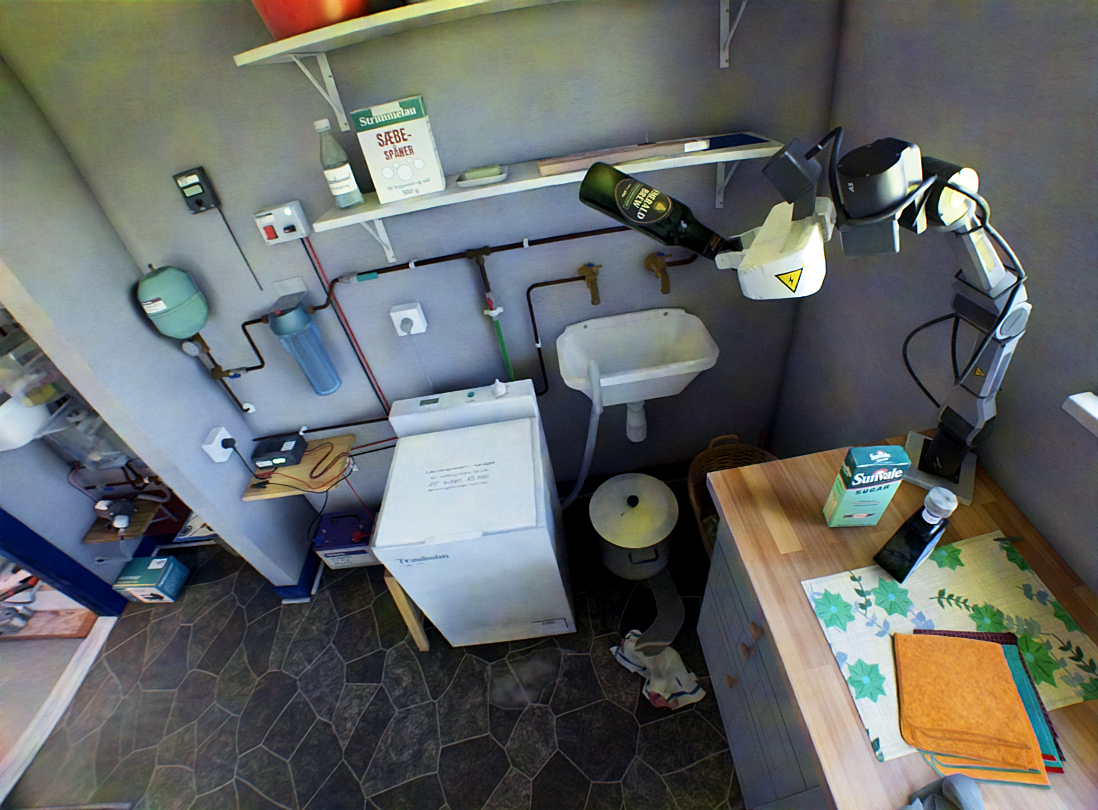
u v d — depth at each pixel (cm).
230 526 139.8
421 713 134.0
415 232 118.6
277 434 160.3
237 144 99.0
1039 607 56.3
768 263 41.7
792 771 65.4
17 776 122.6
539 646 147.2
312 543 180.9
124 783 119.3
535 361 149.2
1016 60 55.2
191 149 97.9
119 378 104.8
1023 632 54.4
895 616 61.1
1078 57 47.5
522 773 117.9
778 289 42.8
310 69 91.2
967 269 48.8
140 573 171.9
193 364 133.0
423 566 111.9
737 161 102.8
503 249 120.4
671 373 122.9
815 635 61.8
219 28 82.8
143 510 171.0
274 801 115.1
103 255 102.7
